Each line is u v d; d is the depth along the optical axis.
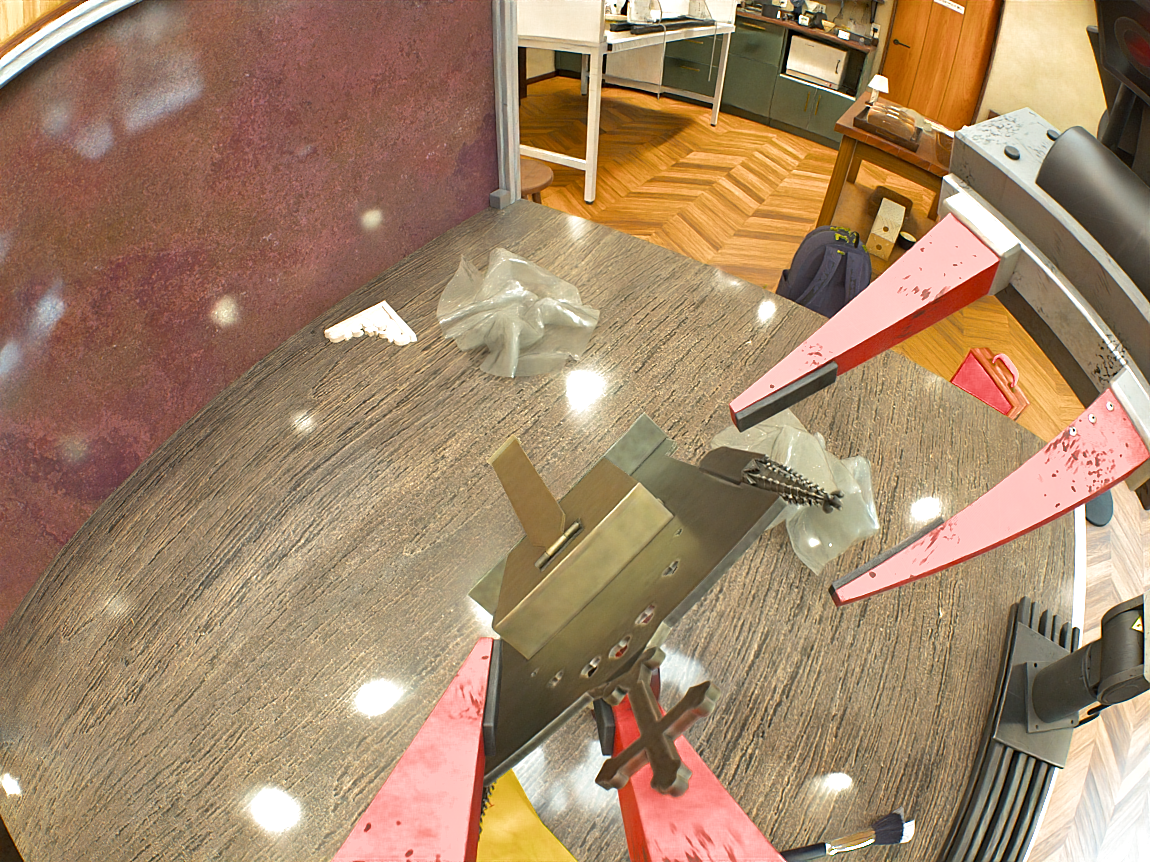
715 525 0.100
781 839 0.321
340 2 0.460
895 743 0.365
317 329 0.697
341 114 0.569
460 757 0.073
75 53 0.223
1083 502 0.092
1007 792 0.286
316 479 0.537
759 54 3.128
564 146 2.958
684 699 0.064
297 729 0.368
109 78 0.281
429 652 0.427
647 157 2.887
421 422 0.593
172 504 0.502
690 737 0.385
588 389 0.632
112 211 0.371
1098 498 1.347
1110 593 1.114
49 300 0.341
